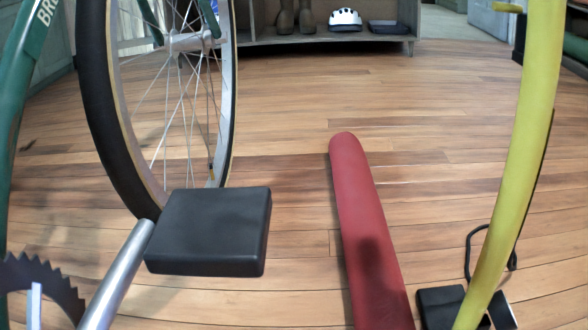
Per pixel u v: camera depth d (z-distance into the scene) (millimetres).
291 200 893
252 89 1593
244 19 2300
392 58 1949
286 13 1997
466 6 3632
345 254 661
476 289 416
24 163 1140
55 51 2140
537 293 575
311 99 1452
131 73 2057
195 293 648
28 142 1310
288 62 1941
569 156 992
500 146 1069
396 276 577
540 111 287
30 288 166
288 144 1138
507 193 344
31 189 977
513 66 1869
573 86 1608
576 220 732
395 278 571
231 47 934
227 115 905
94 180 1010
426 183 922
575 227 711
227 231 268
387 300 527
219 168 812
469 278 626
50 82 2172
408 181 935
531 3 255
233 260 245
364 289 556
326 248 746
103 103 328
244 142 1165
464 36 2546
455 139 1119
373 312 513
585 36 1991
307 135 1184
